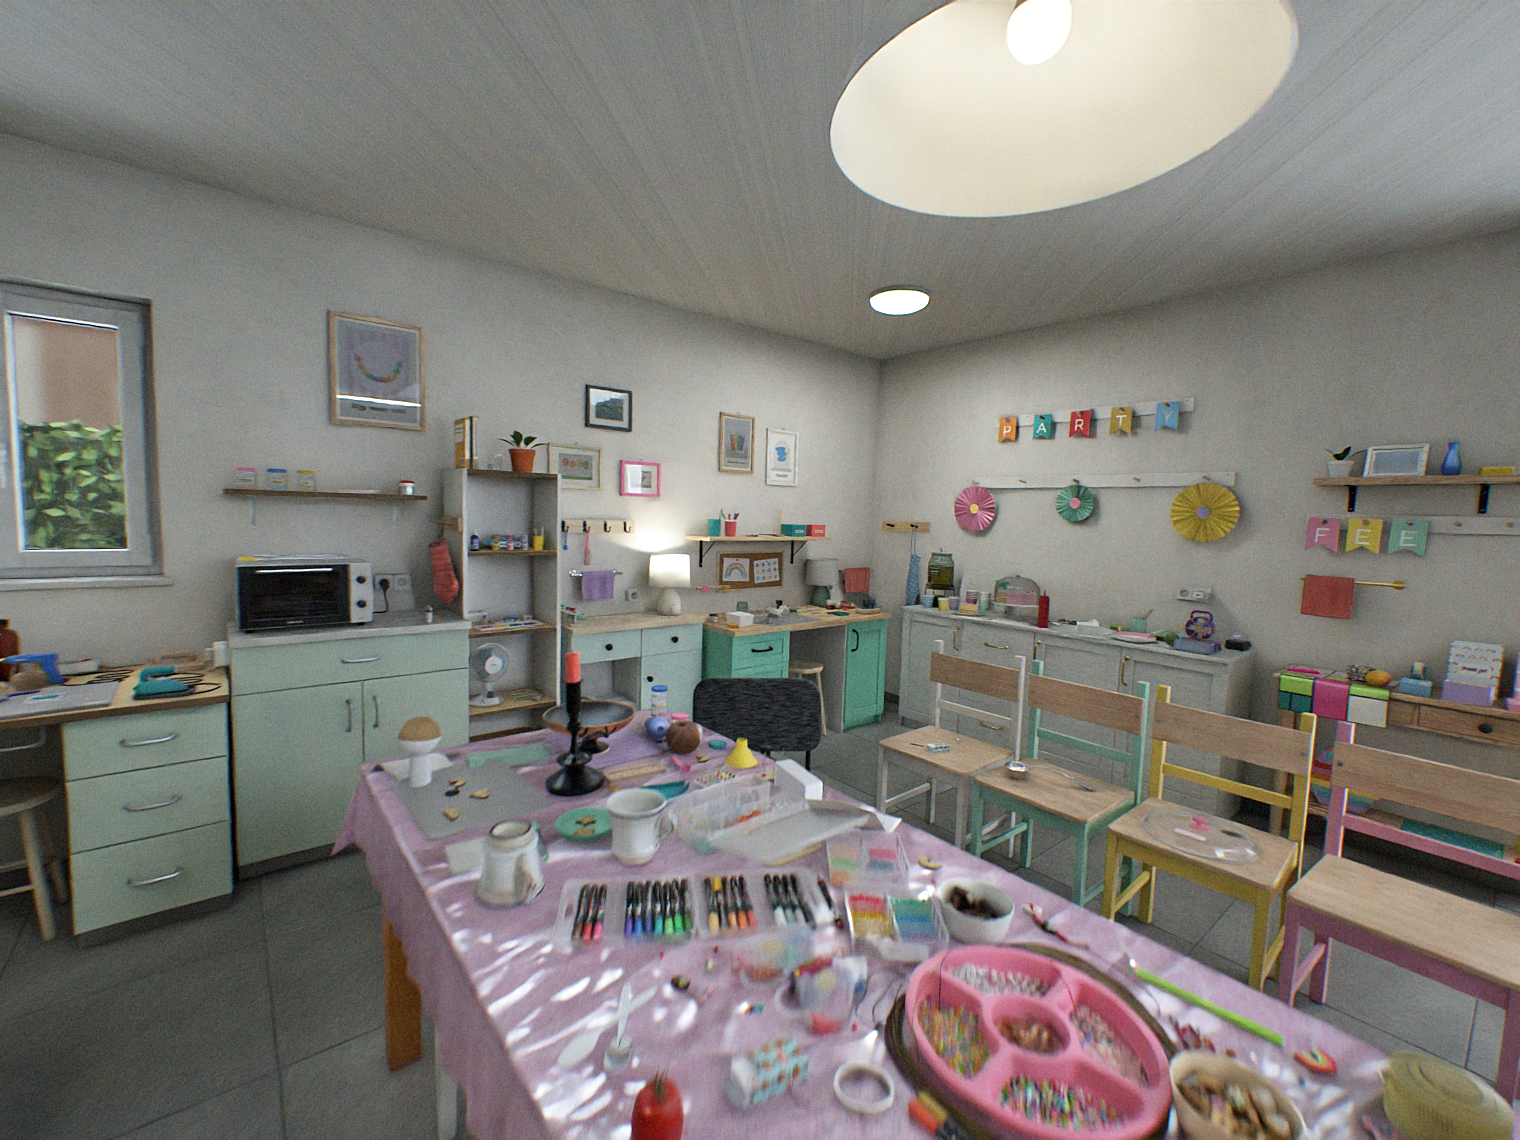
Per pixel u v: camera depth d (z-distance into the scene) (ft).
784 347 14.026
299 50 5.550
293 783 7.861
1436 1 4.694
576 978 2.900
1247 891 5.753
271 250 8.459
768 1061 2.394
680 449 12.597
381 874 4.523
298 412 8.778
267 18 5.191
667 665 11.547
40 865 6.615
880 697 14.221
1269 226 8.285
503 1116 2.576
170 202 7.825
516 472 9.583
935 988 2.850
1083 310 11.792
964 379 14.192
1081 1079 2.414
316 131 6.765
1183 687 9.974
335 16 5.148
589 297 11.200
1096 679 10.970
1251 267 9.613
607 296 11.404
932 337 13.850
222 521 8.373
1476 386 8.424
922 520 15.150
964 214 2.909
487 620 10.499
